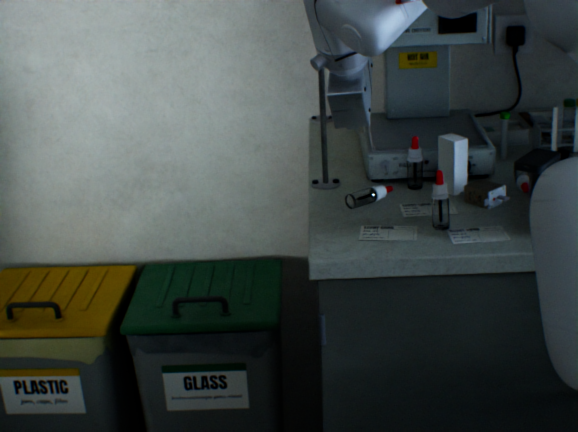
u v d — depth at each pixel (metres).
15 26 1.931
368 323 1.337
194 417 1.896
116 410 1.916
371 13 1.095
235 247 2.116
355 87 1.231
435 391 1.379
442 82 1.703
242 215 2.086
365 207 1.473
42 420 1.909
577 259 0.740
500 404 1.386
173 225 2.097
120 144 2.026
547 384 1.372
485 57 1.942
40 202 2.080
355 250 1.319
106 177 2.055
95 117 2.003
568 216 0.742
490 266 1.289
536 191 0.783
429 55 1.684
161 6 1.911
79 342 1.817
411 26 1.488
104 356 1.847
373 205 1.479
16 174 2.056
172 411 1.891
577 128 1.439
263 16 1.916
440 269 1.292
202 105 1.990
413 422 1.400
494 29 1.913
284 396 2.265
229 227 2.097
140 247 2.119
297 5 1.907
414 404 1.388
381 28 1.098
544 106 1.981
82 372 1.855
